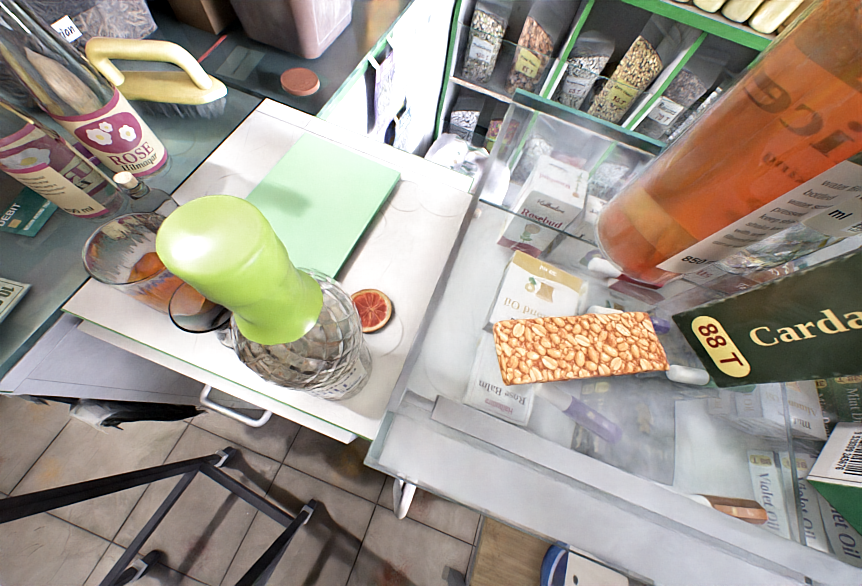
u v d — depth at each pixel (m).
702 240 0.175
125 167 0.361
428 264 0.399
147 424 1.071
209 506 1.004
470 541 1.056
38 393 0.336
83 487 0.539
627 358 0.189
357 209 0.404
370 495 1.071
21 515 0.450
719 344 0.195
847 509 0.177
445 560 1.026
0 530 0.920
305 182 0.411
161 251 0.085
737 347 0.186
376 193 0.419
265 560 0.629
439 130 1.373
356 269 0.383
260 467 1.063
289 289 0.117
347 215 0.399
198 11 0.495
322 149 0.437
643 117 1.042
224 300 0.098
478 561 0.854
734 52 1.037
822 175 0.127
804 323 0.155
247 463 1.063
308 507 0.973
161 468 0.730
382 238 0.405
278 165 0.416
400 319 0.365
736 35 0.794
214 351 0.325
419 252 0.404
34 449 1.005
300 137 0.441
